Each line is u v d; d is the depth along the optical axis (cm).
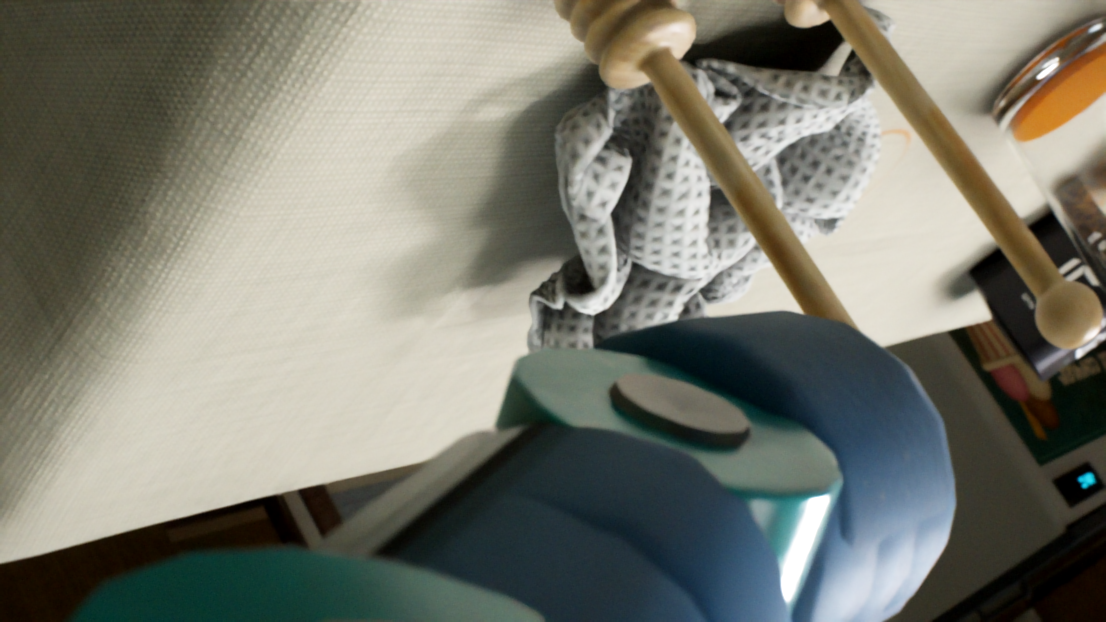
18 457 34.7
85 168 30.4
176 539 242.8
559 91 31.9
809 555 5.5
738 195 25.5
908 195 52.6
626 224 33.7
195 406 36.1
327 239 32.0
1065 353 66.3
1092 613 378.8
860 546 6.1
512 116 31.8
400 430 45.4
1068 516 286.2
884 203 51.9
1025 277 26.2
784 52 36.2
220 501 42.6
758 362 6.2
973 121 49.2
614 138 33.1
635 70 26.9
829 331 6.9
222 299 31.8
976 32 42.0
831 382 6.3
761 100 33.4
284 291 33.1
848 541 6.0
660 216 33.0
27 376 33.1
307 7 25.4
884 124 44.7
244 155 27.8
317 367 38.0
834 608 6.0
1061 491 289.8
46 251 31.8
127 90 28.9
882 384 6.7
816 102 32.5
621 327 37.4
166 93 27.9
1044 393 312.6
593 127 31.2
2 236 32.6
